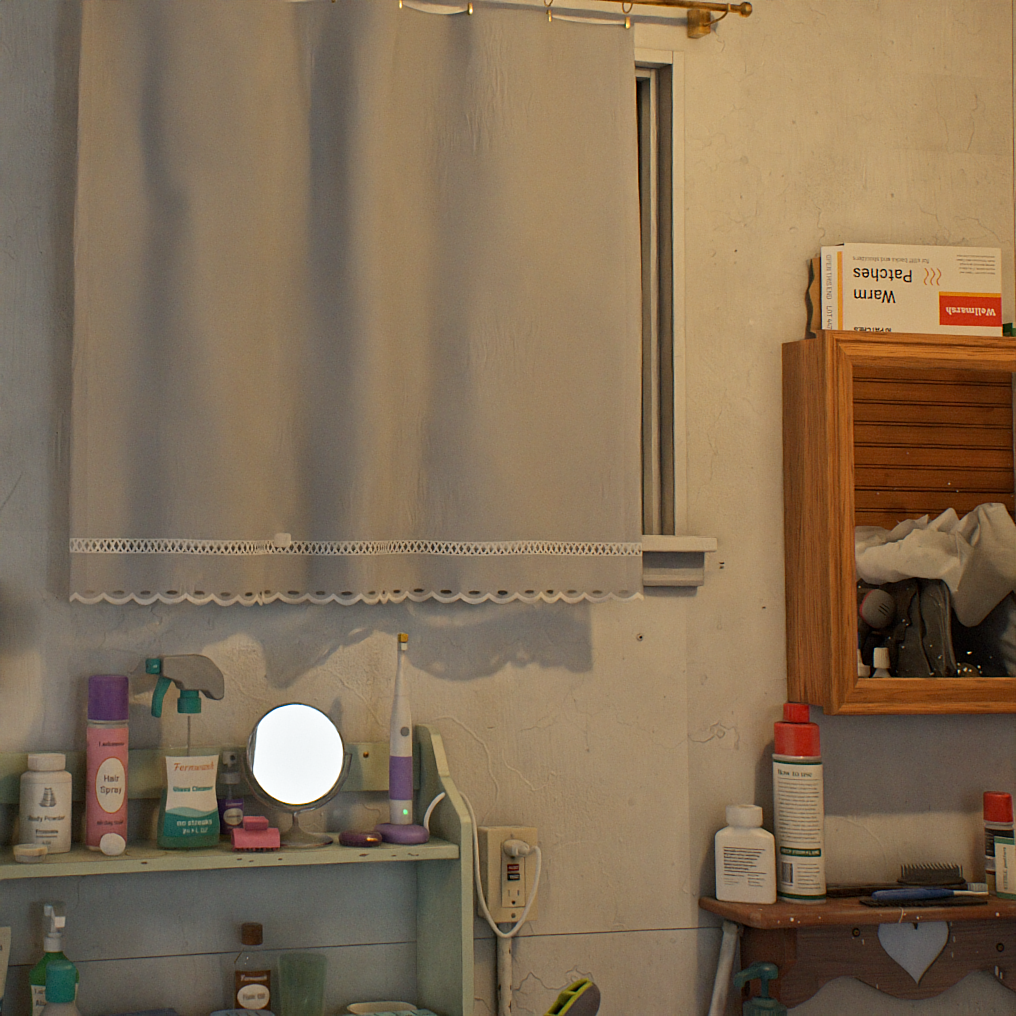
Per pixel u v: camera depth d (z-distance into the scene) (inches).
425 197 101.51
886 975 107.82
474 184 100.81
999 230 114.17
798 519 107.48
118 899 96.13
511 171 100.79
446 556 99.77
